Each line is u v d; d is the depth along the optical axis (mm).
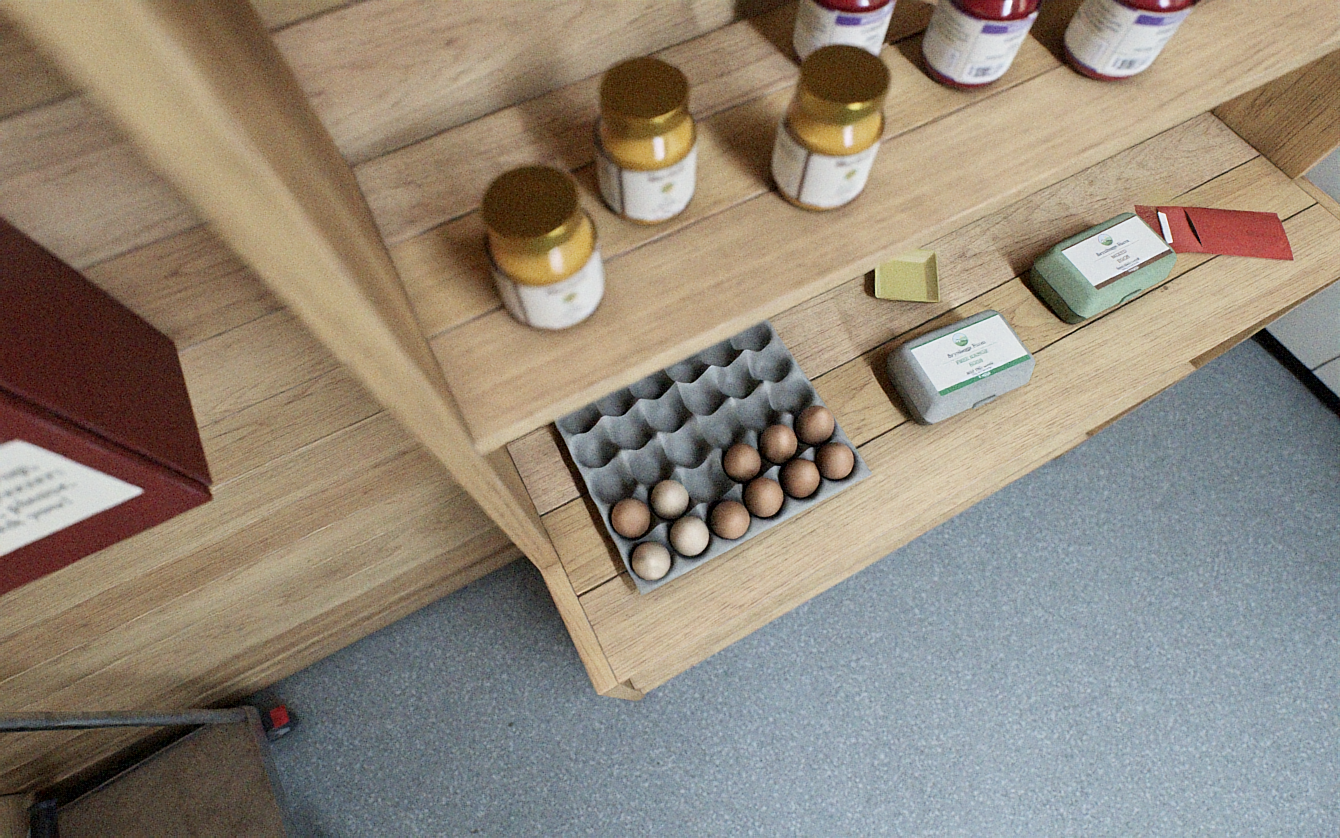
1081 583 1563
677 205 473
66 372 423
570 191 381
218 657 1239
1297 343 1691
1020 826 1367
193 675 1252
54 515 452
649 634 720
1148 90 542
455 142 522
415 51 480
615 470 782
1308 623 1526
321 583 1185
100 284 511
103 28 155
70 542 485
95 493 454
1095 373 844
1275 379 1775
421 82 502
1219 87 543
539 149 519
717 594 736
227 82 210
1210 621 1528
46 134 412
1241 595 1551
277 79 338
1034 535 1609
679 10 559
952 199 497
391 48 470
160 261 519
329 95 476
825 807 1382
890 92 542
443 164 513
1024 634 1518
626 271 472
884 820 1372
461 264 476
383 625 1515
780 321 876
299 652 1422
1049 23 575
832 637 1517
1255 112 971
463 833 1365
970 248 922
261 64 307
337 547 1098
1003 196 501
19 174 422
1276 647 1505
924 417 779
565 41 532
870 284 898
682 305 461
